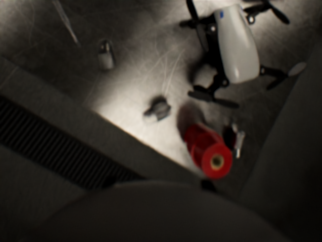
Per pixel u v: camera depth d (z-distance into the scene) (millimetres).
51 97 976
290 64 242
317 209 1293
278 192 1235
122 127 194
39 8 183
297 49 246
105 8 196
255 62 183
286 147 1265
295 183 1266
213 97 172
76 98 186
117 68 196
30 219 930
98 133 1016
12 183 921
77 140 990
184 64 212
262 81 232
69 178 972
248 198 1187
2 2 176
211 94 180
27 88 955
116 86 195
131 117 196
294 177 1266
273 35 239
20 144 932
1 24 175
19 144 932
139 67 201
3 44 175
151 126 200
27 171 937
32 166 943
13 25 177
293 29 246
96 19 194
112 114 192
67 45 186
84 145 995
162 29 208
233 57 179
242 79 181
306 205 1276
